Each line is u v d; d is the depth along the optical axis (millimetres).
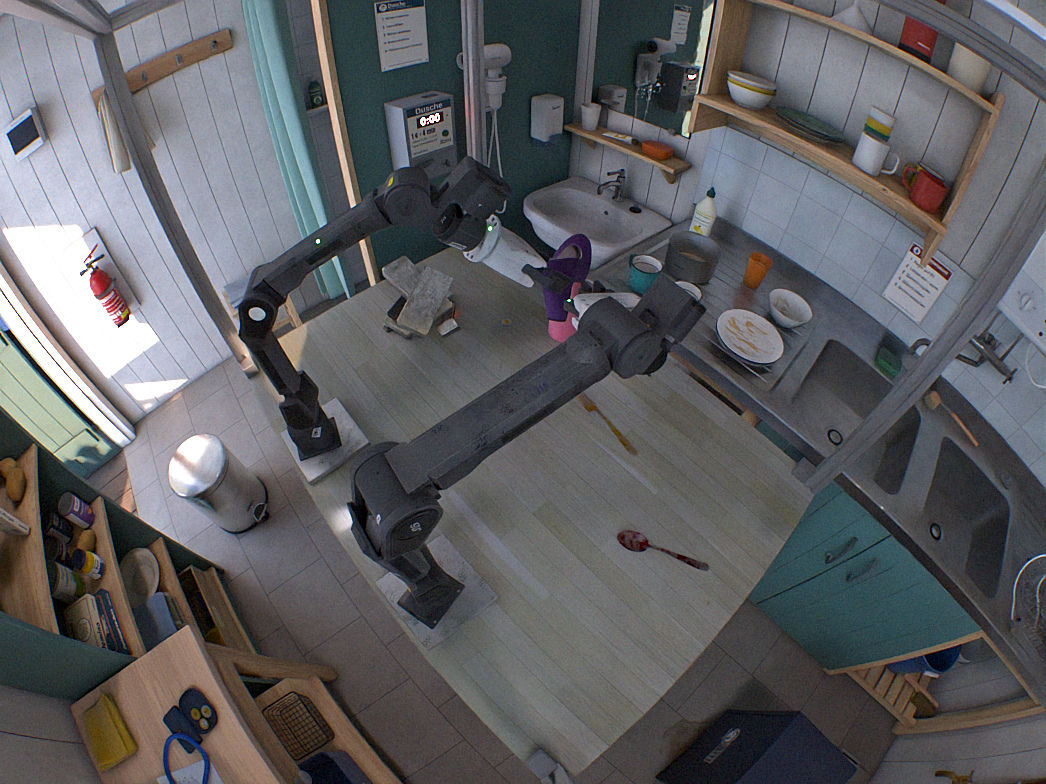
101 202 1204
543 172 1696
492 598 725
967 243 715
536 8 1100
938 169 684
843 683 1218
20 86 569
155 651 599
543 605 731
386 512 375
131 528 1041
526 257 615
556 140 1614
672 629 696
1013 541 670
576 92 1483
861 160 732
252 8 1004
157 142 1250
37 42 506
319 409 856
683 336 490
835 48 708
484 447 402
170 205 655
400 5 851
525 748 573
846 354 1119
